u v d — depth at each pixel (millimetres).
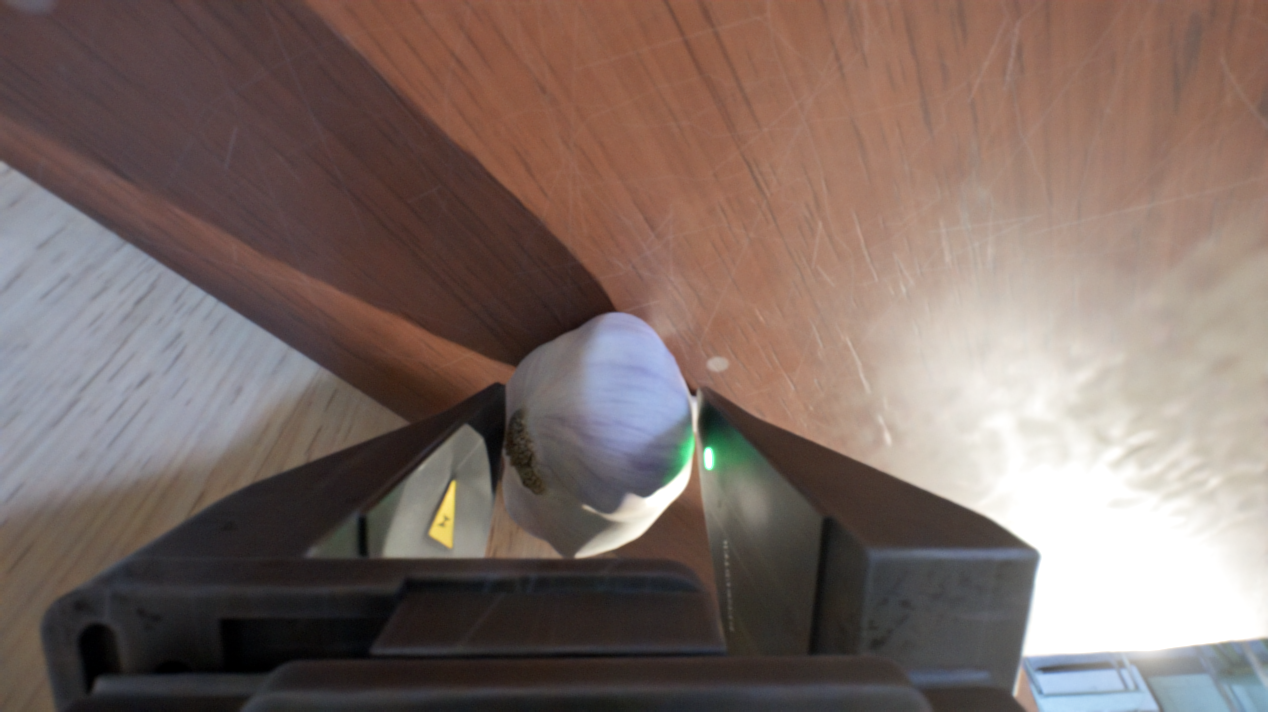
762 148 106
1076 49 90
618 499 105
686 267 129
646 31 91
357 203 119
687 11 89
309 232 126
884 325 140
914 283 129
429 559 52
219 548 52
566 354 113
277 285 139
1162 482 192
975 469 190
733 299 136
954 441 179
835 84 96
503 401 127
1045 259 122
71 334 115
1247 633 312
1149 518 213
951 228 117
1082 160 105
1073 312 134
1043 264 123
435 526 82
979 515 65
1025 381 154
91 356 117
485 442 110
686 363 155
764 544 83
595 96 100
